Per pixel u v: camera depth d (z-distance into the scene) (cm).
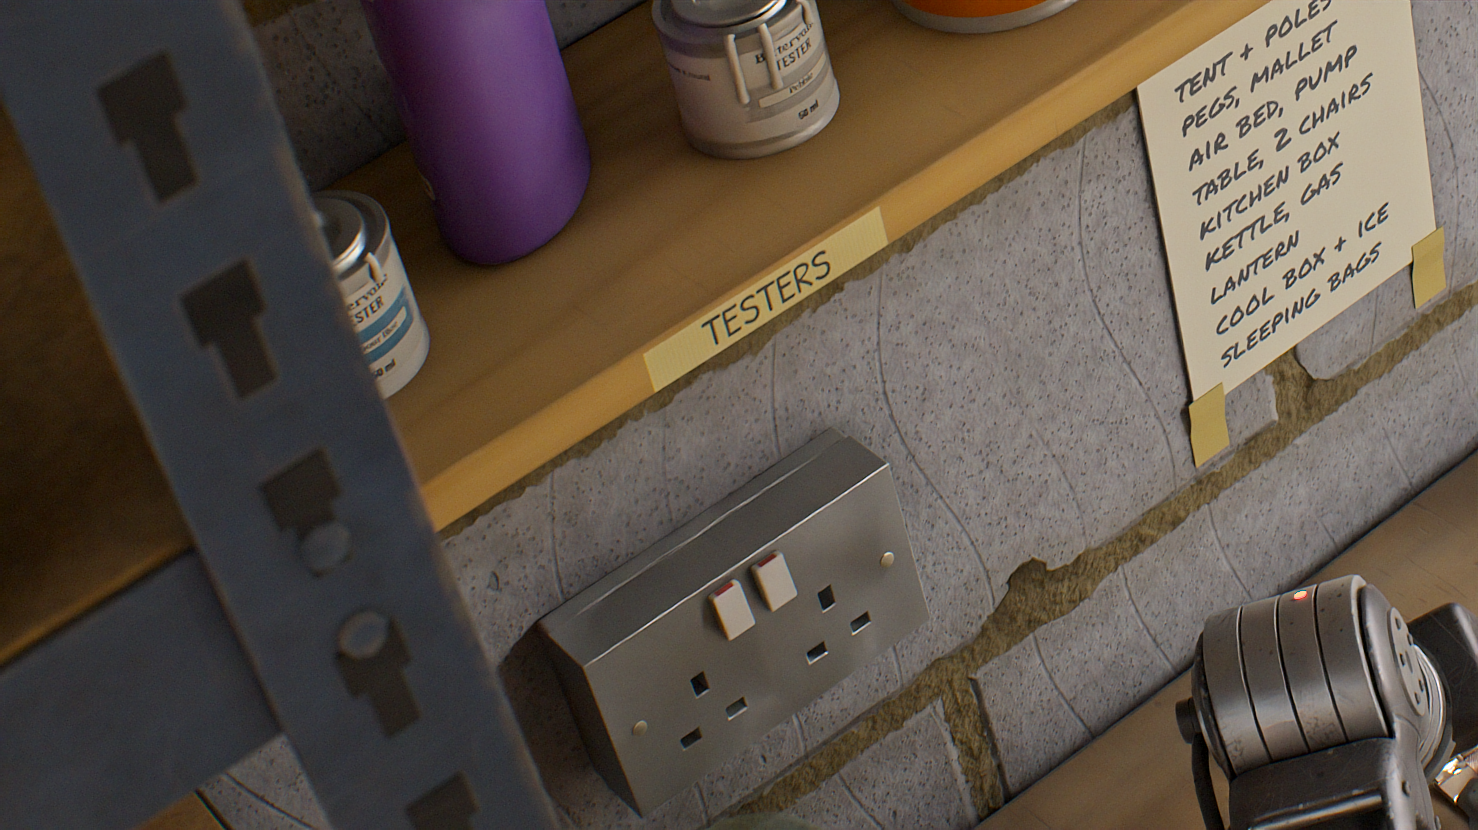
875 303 118.5
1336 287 137.4
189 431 44.4
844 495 115.8
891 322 119.4
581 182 95.7
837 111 98.3
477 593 109.7
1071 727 136.4
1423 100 137.3
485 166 91.5
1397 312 141.7
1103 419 130.2
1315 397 139.7
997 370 124.6
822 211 94.1
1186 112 126.4
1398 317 141.9
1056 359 126.8
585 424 89.2
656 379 90.4
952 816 132.9
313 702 47.9
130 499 46.5
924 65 99.8
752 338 114.7
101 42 41.2
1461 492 146.3
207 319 44.0
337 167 99.0
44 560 45.5
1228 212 130.5
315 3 96.2
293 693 47.5
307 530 46.6
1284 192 132.5
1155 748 135.4
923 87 98.8
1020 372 125.6
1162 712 137.1
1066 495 130.3
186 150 42.7
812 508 115.3
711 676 114.3
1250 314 133.9
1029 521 129.3
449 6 88.5
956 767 131.9
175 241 43.2
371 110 99.2
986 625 129.8
